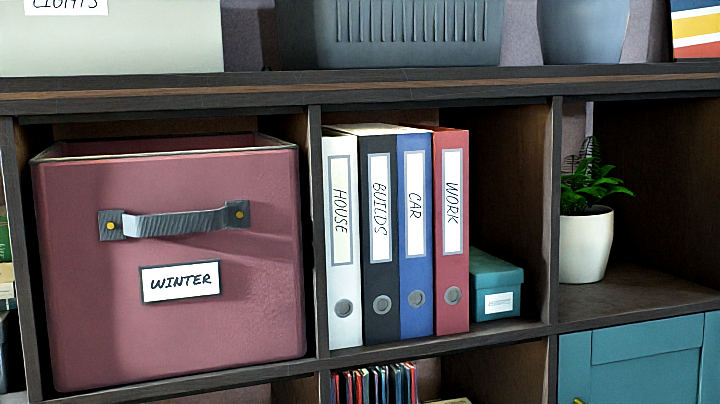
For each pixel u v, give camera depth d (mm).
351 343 961
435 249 973
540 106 1000
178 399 1307
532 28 1418
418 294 984
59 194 799
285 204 883
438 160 953
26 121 779
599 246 1200
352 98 877
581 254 1197
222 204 857
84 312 827
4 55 795
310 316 944
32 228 843
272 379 915
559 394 1051
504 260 1105
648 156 1298
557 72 962
